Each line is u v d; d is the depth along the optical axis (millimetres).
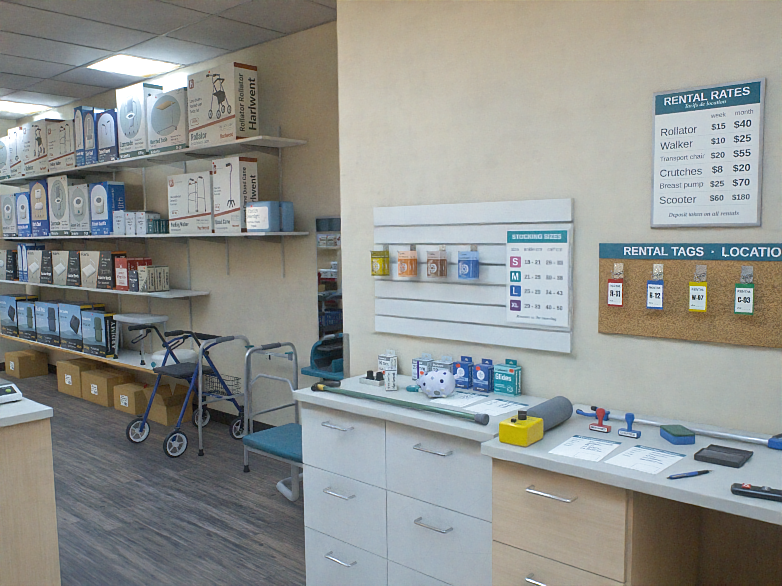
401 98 2851
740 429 2076
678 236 2154
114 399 6059
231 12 4208
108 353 6041
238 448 4903
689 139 2098
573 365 2428
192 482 4237
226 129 4621
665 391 2219
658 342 2222
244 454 4403
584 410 2330
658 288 2167
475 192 2645
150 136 5271
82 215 6124
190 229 4999
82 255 6181
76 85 6150
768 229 1984
